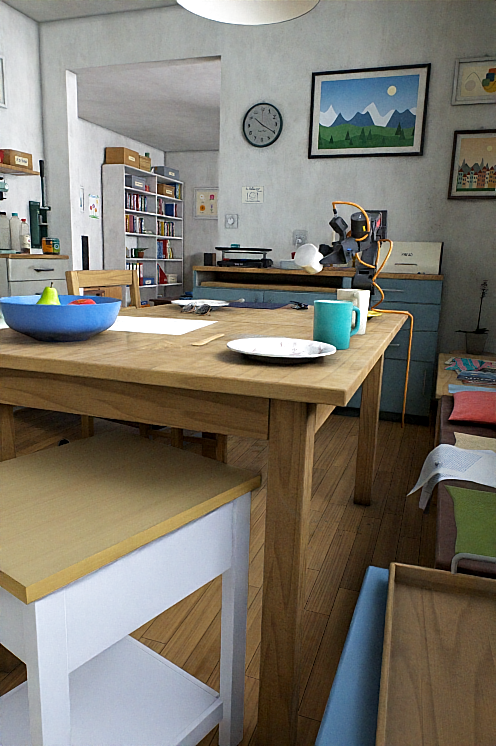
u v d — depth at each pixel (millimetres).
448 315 3449
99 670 1115
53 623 680
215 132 7333
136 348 1076
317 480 2377
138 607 807
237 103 3628
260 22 1570
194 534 884
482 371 2454
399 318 1802
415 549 1831
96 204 7260
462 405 1731
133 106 6164
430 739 560
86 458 1030
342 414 3380
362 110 3380
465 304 3405
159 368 894
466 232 3327
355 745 556
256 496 2199
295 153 3567
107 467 990
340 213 3546
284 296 3292
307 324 1558
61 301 1269
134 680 1092
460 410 1697
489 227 3281
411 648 691
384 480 2399
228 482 940
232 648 1010
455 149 3247
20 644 737
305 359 962
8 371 1074
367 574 862
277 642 990
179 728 984
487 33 3100
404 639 707
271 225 3707
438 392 2084
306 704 1180
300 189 3600
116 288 7122
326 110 3448
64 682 708
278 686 1007
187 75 5044
